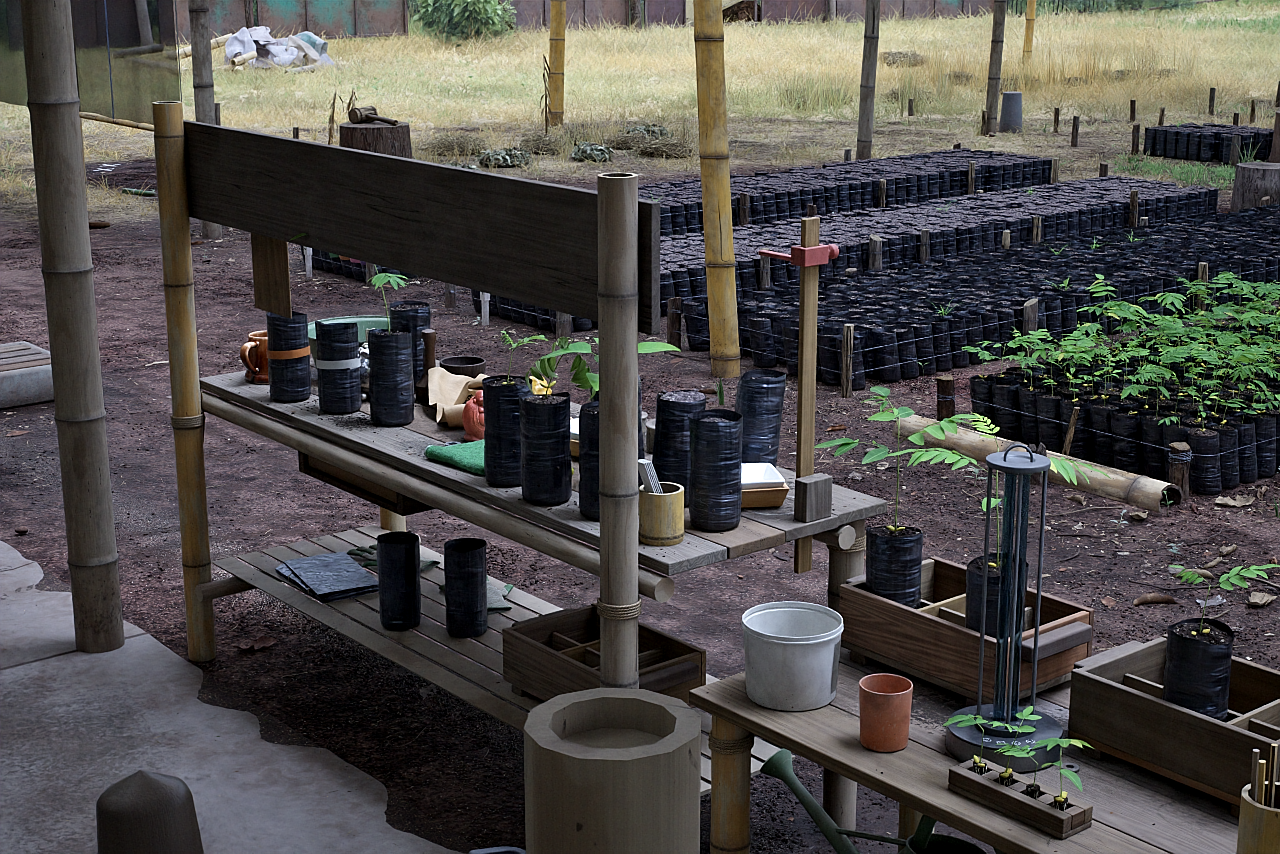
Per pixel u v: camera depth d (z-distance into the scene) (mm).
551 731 650
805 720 2760
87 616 4219
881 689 2699
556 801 639
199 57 9488
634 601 2956
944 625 2811
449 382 3897
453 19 23015
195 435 4070
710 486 3071
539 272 3051
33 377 6394
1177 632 2538
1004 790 2470
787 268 8198
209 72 9528
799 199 10079
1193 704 2512
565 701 674
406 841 3379
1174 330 5961
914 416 5985
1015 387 5875
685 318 7155
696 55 6532
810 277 3072
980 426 2797
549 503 3227
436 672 3613
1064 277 7689
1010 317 7016
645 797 634
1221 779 2469
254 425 3912
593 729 680
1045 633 2792
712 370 6797
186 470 4082
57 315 4055
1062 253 8229
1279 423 5552
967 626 2805
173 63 9643
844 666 2959
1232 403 5702
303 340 3905
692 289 7884
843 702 2824
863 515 3227
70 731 3833
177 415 4054
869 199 10414
